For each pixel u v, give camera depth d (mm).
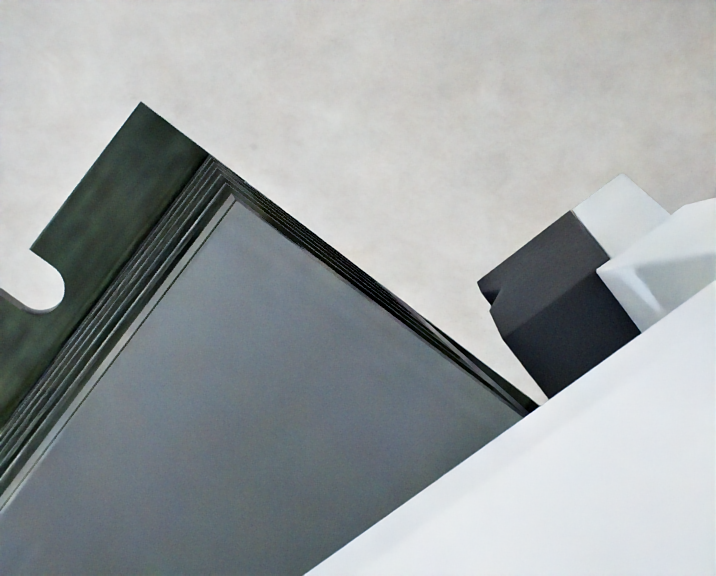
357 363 80
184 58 1228
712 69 1148
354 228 1319
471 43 1170
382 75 1205
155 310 78
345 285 79
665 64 1152
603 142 1211
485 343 1384
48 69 1260
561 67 1171
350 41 1189
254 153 1282
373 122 1238
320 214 1315
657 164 1216
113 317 106
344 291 79
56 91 1274
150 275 106
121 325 94
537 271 96
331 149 1265
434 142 1241
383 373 80
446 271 1333
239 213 78
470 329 1376
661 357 52
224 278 78
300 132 1258
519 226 1285
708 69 1148
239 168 1296
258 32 1198
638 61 1155
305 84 1224
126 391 78
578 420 52
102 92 1266
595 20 1137
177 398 79
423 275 1341
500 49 1169
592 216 98
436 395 81
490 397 81
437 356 81
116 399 78
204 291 78
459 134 1231
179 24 1206
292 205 1313
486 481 53
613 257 88
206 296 78
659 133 1196
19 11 1225
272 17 1187
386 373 80
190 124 1273
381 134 1245
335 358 80
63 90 1272
